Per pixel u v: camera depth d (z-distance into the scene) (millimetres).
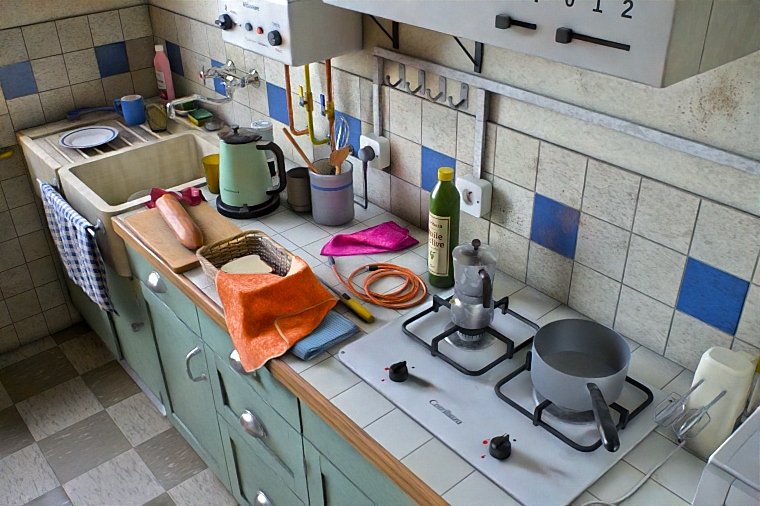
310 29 1668
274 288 1525
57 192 2322
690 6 704
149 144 2401
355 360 1419
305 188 1936
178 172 2511
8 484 2287
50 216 2307
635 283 1408
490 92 1534
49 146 2453
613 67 766
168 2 2576
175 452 2398
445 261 1604
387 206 1965
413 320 1510
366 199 1943
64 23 2530
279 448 1674
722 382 1109
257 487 1918
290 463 1653
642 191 1320
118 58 2708
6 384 2706
